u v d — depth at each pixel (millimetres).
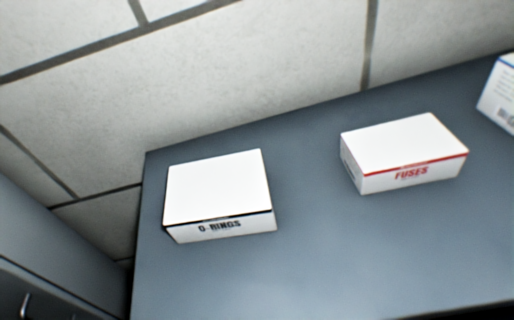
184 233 272
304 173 299
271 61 322
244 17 286
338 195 271
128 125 370
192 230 267
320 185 284
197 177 288
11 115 346
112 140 386
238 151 350
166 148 395
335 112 345
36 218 452
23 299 431
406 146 246
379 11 292
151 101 347
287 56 319
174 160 373
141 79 326
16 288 420
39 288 426
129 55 305
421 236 226
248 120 379
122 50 300
